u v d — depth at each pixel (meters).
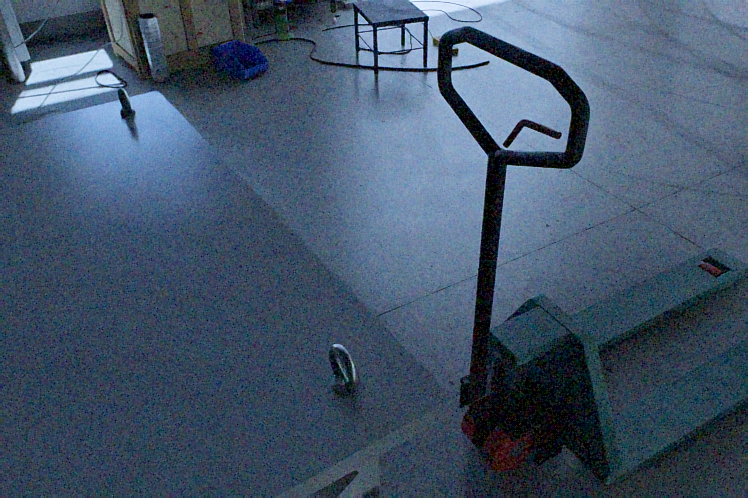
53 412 0.678
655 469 1.835
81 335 0.771
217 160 1.111
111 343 0.758
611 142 3.416
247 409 0.673
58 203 1.014
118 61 4.639
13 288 0.847
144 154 1.138
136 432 0.654
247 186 1.038
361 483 0.767
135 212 0.986
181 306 0.807
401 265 2.627
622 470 1.763
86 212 0.991
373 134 3.577
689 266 2.461
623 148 3.360
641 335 2.265
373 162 3.323
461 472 1.848
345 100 3.958
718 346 2.210
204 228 0.945
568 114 3.704
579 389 1.689
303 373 0.711
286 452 0.629
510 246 2.707
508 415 1.716
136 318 0.792
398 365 0.716
